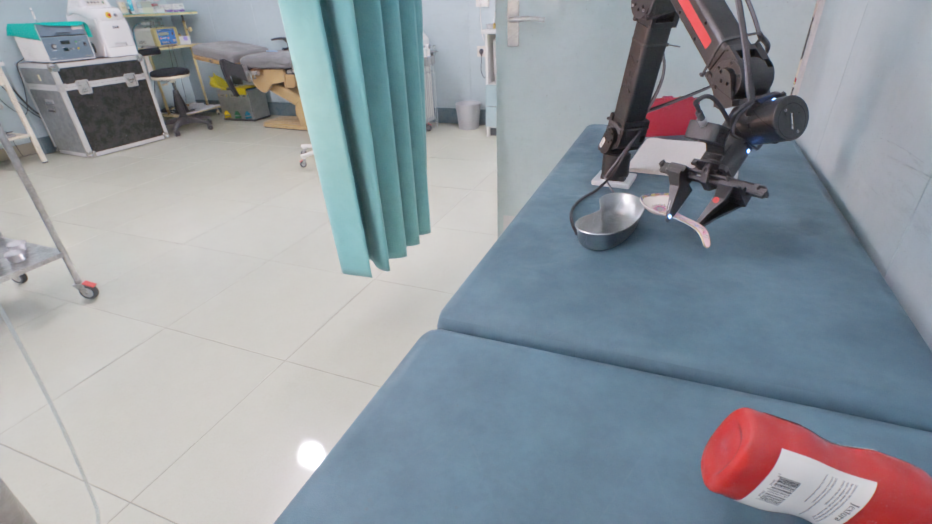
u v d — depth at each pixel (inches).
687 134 27.63
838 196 41.29
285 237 103.51
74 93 159.20
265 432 56.41
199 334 73.94
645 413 20.18
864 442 18.46
